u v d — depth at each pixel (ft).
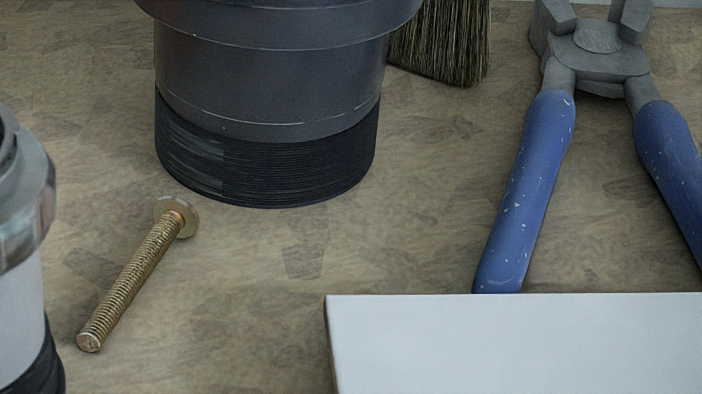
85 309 1.369
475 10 1.702
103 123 1.642
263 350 1.340
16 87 1.694
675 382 1.221
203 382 1.297
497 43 1.874
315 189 1.528
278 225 1.505
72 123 1.638
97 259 1.434
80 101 1.678
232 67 1.428
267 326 1.369
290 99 1.447
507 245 1.399
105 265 1.427
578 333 1.266
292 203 1.527
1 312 0.922
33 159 0.935
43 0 1.879
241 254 1.459
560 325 1.274
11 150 0.903
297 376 1.314
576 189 1.604
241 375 1.309
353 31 1.386
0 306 0.919
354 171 1.557
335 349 1.226
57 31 1.813
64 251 1.440
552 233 1.530
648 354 1.249
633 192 1.608
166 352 1.327
